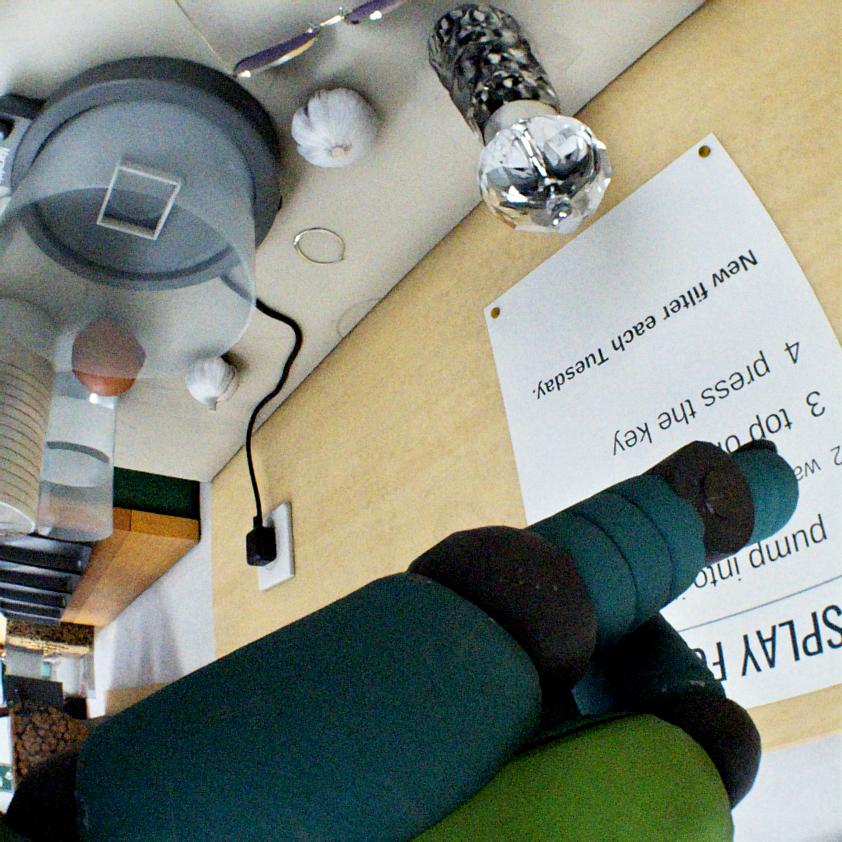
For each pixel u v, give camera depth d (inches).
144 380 23.86
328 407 23.27
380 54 12.59
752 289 9.78
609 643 2.25
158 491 37.07
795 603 7.87
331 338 23.10
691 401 10.63
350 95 12.69
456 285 17.95
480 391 16.06
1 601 52.83
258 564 23.96
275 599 23.96
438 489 16.67
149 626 46.85
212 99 11.63
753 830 7.40
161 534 35.39
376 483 19.34
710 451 2.83
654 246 11.98
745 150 10.15
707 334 10.55
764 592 8.44
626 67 13.16
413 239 18.79
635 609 2.31
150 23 10.58
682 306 11.16
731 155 10.46
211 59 11.92
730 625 8.81
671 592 2.45
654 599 2.34
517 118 9.09
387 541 18.16
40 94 11.36
